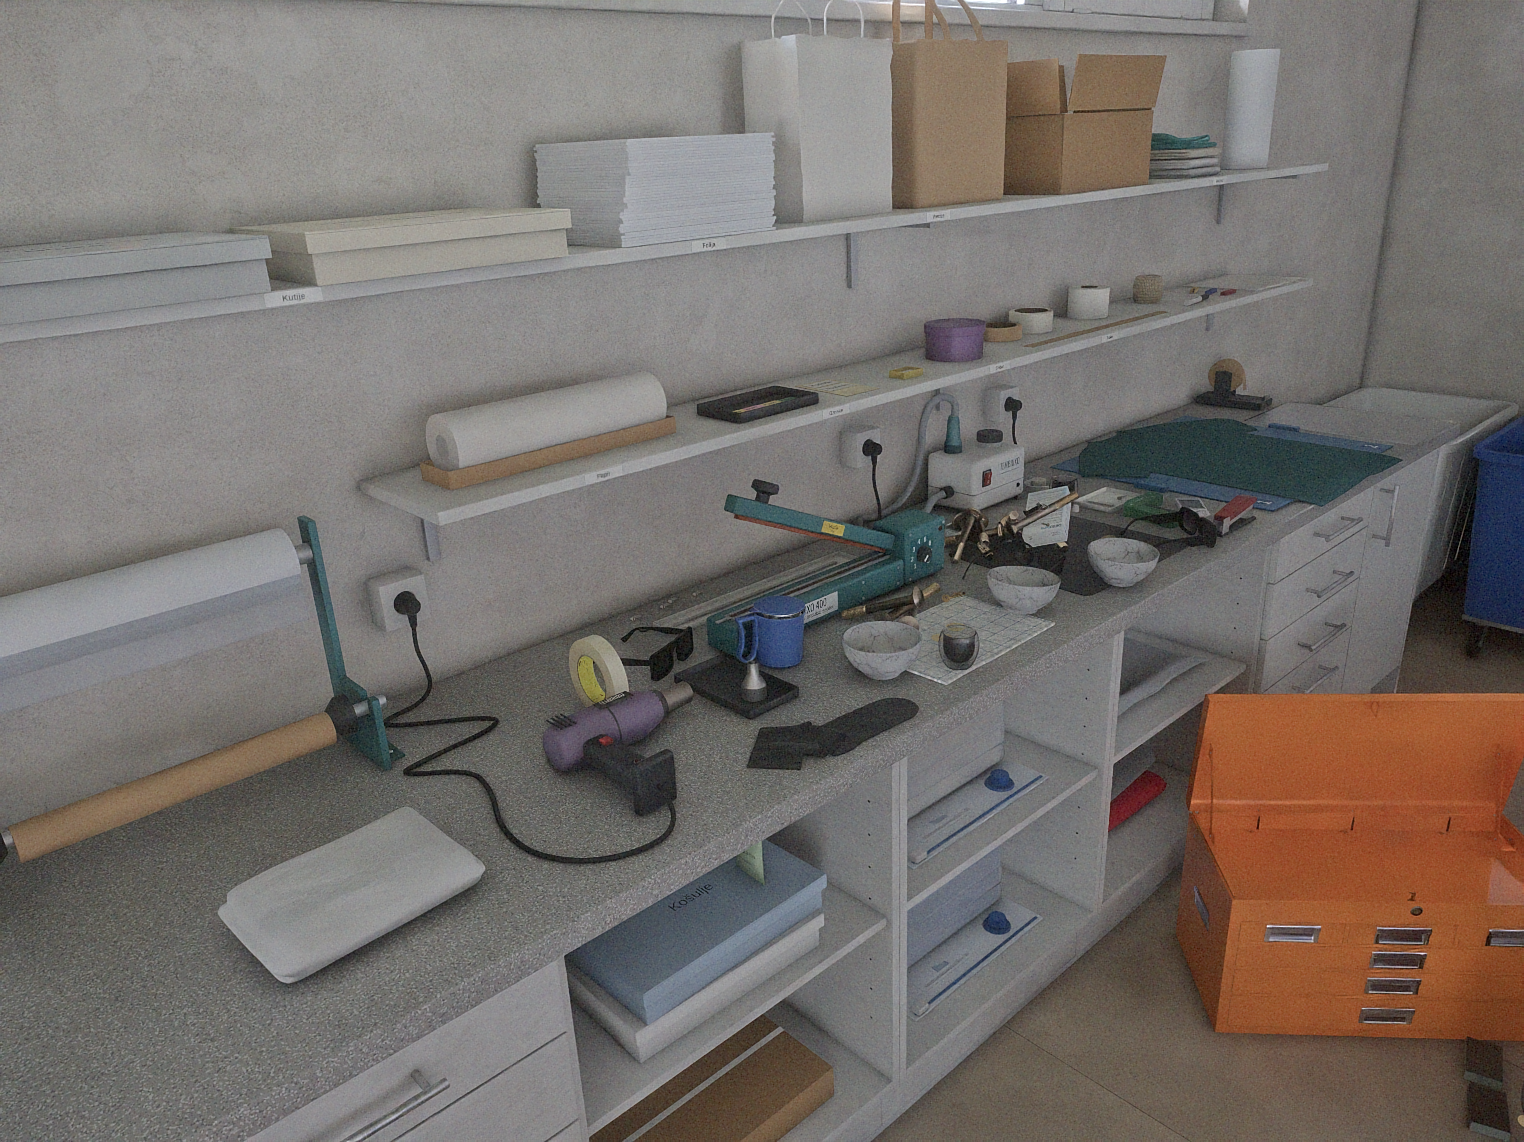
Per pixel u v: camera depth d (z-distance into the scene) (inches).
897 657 69.43
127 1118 41.33
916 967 88.47
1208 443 118.42
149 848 57.79
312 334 64.08
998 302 107.06
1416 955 84.88
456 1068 50.13
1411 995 86.54
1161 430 124.29
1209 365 139.41
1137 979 95.49
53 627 53.56
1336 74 143.82
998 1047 89.18
